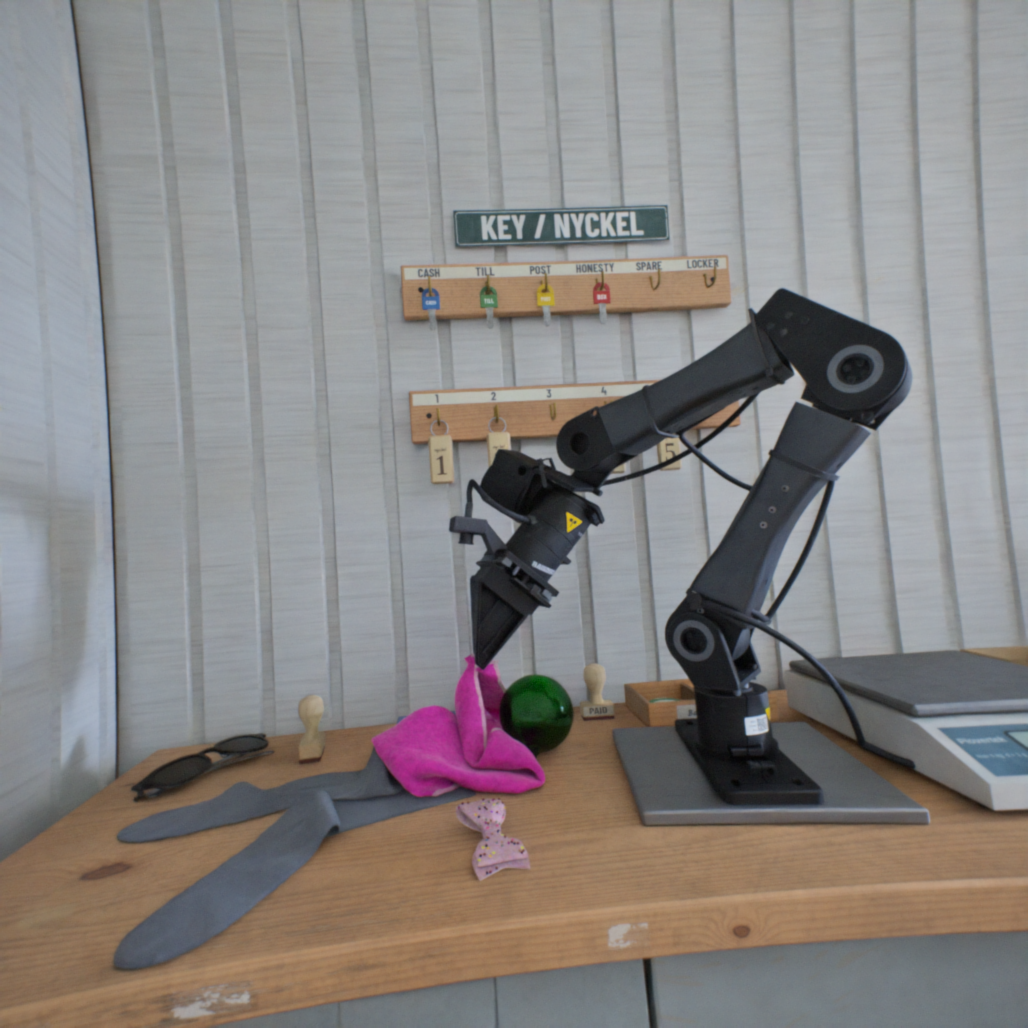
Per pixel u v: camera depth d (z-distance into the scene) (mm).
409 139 869
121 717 801
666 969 411
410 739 604
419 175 867
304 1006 372
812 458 526
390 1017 395
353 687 820
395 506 845
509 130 882
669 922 393
